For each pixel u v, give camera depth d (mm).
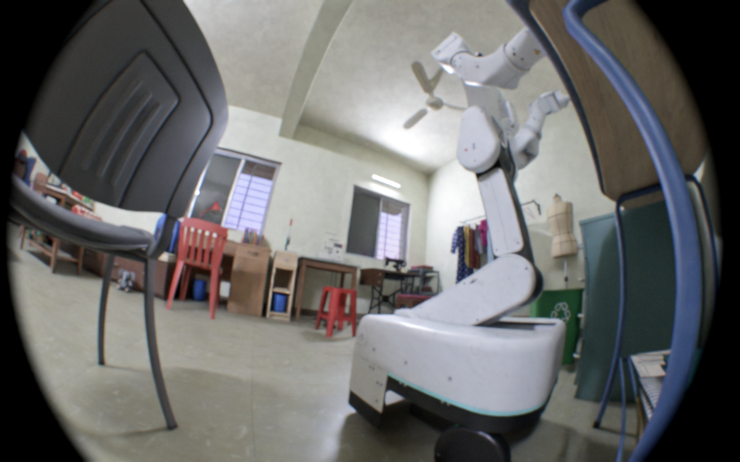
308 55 1627
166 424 234
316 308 2829
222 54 1689
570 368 717
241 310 1936
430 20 1349
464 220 3241
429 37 1552
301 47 1788
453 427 307
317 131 3309
